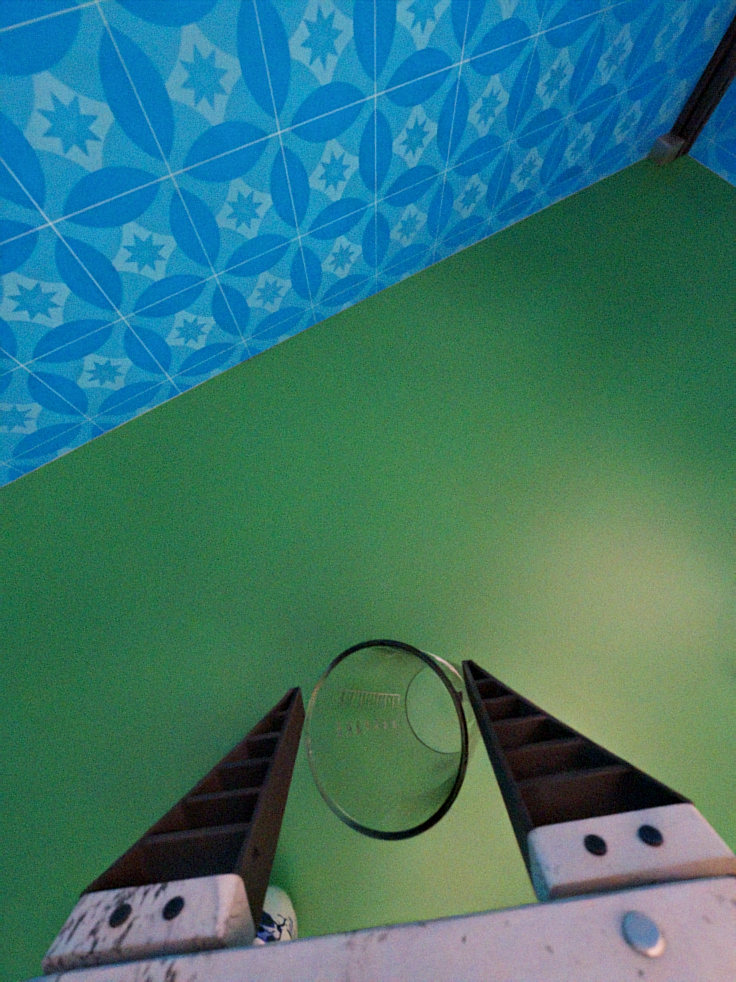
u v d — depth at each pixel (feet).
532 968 0.216
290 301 1.458
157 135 0.881
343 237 1.371
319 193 1.200
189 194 1.008
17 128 0.754
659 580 1.256
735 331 1.609
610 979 0.206
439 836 1.024
